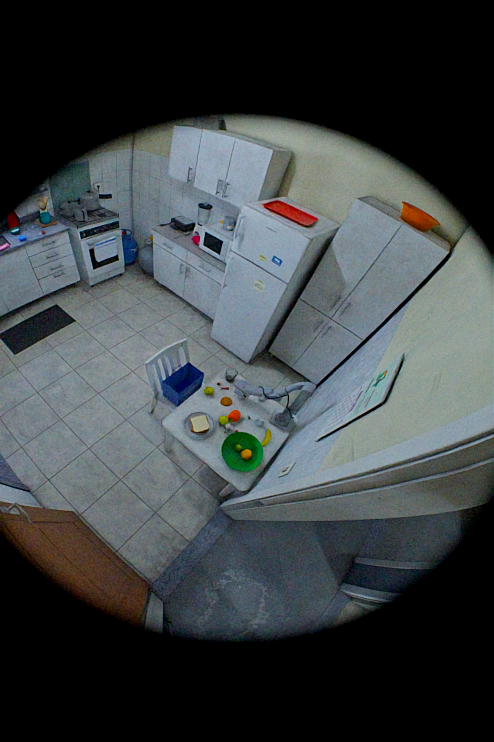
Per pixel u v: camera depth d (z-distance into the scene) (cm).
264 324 229.5
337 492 62.1
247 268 200.9
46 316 263.2
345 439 79.1
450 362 53.3
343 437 82.2
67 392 222.7
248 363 290.2
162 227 262.4
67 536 120.9
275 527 198.7
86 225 238.8
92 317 277.4
